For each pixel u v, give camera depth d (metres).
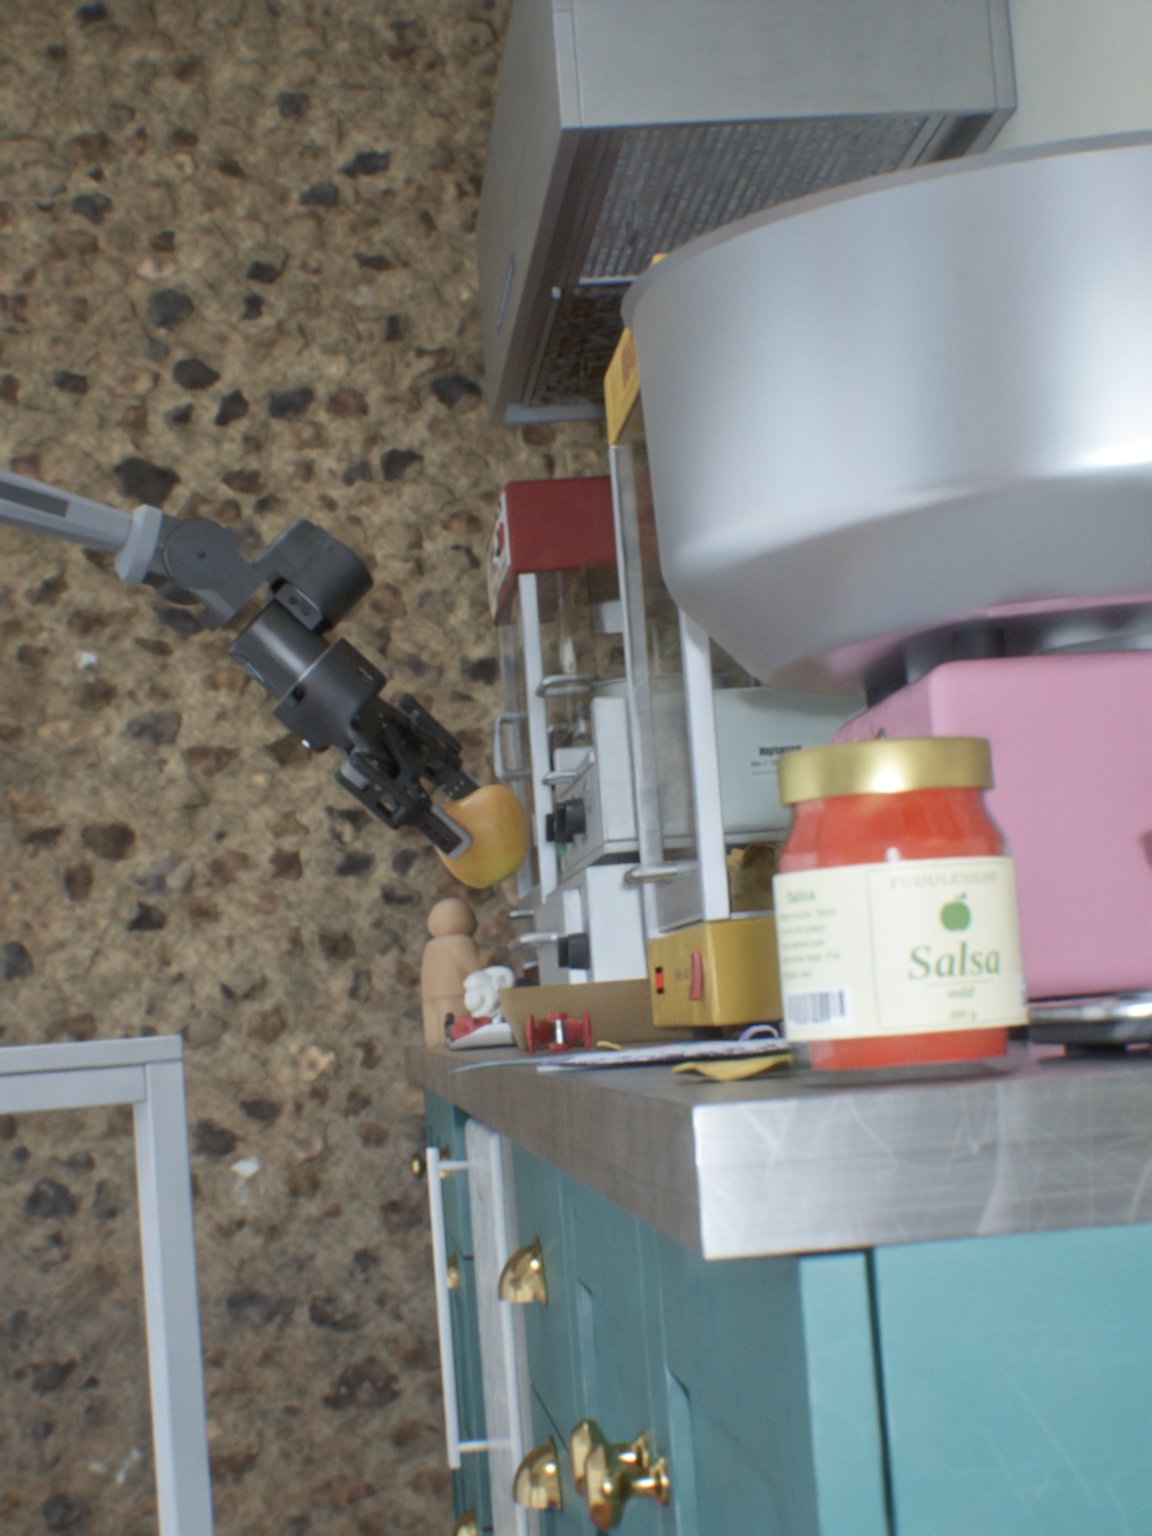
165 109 4.485
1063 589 1.298
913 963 0.828
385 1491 4.321
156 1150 1.852
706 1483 1.086
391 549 4.446
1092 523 1.274
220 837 4.387
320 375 4.466
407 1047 4.212
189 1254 1.856
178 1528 1.831
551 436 4.482
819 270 1.322
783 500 1.343
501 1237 2.662
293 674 2.074
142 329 4.450
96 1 4.484
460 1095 2.319
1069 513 1.273
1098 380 1.259
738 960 2.041
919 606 1.332
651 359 1.453
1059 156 1.266
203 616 2.086
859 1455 0.766
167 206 4.465
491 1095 1.827
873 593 1.341
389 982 4.389
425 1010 4.004
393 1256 4.351
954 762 0.842
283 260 4.469
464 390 4.473
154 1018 4.356
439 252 4.492
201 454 4.439
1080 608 1.309
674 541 1.442
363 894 4.399
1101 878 1.329
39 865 4.363
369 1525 4.309
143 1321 4.314
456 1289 3.488
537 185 3.219
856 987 0.832
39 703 4.384
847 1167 0.771
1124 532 1.274
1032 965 1.322
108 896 4.367
